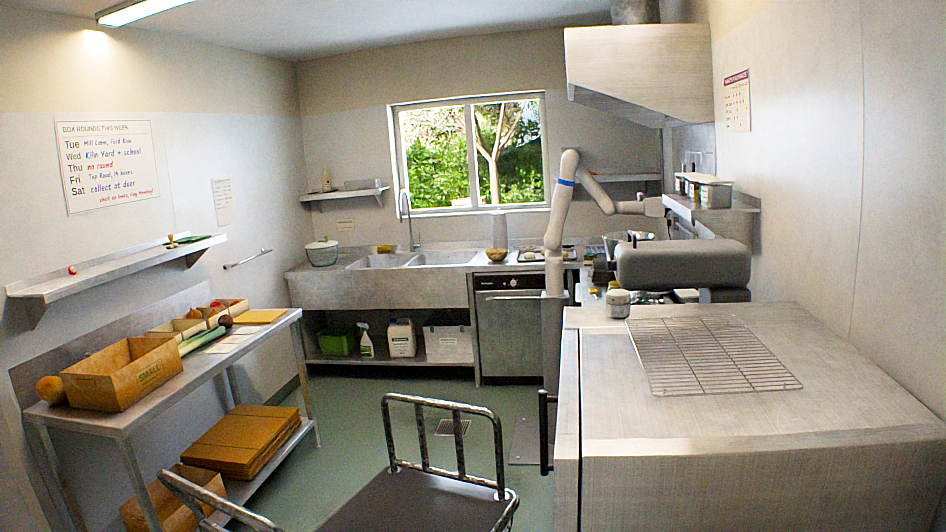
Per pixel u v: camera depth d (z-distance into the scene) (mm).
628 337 1150
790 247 1350
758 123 1533
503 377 3747
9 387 1647
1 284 1636
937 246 693
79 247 2028
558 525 762
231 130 3160
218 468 2425
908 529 653
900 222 802
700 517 714
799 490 673
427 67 3771
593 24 3451
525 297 3410
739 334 1098
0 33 1544
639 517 732
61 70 1867
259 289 3495
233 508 1050
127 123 2283
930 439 613
